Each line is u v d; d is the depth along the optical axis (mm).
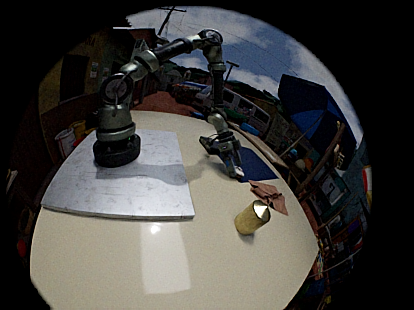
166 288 149
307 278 637
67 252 109
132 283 136
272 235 292
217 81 234
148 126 572
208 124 942
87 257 130
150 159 343
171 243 215
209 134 724
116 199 221
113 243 174
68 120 950
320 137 969
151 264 174
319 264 898
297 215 424
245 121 3066
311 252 267
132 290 126
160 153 378
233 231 272
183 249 213
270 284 173
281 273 197
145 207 232
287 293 142
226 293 158
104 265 137
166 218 242
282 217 370
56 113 560
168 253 199
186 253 208
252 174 515
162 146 413
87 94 1122
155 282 152
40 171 572
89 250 141
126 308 95
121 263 155
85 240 149
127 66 121
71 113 951
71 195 176
